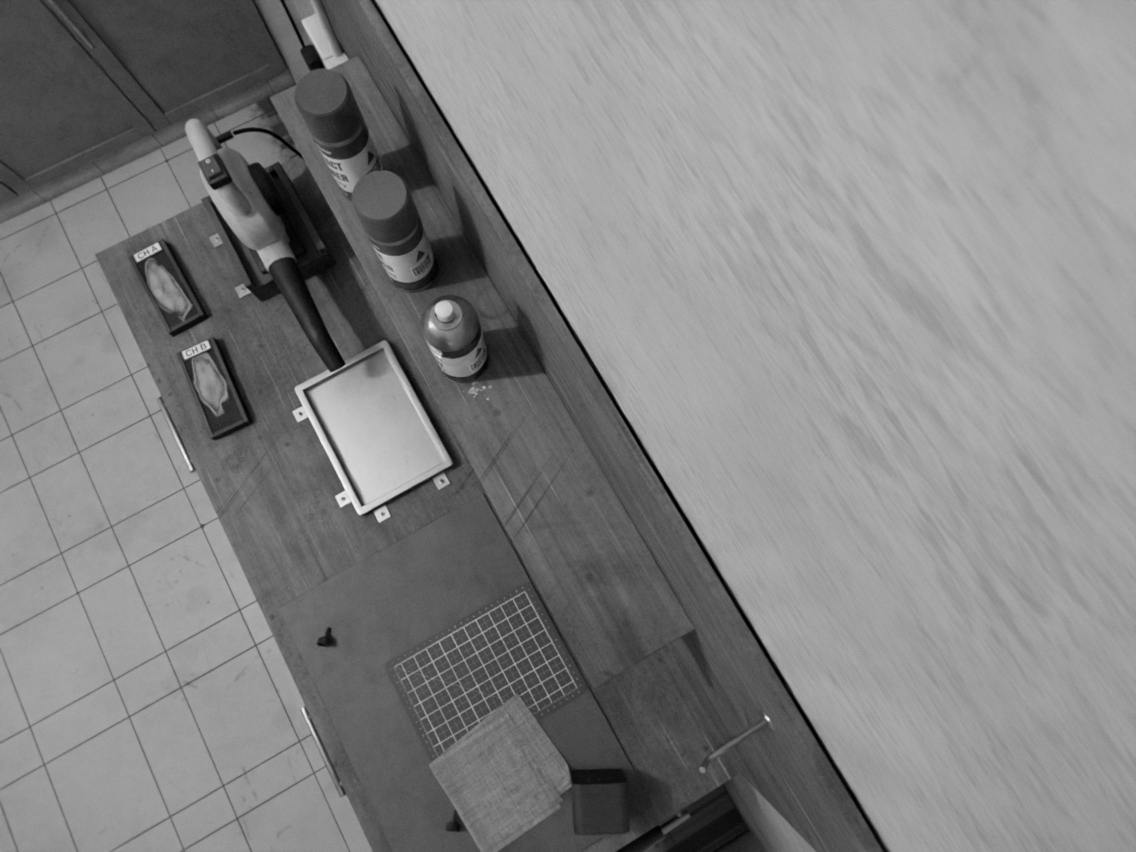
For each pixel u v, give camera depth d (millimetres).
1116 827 272
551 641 1269
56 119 2117
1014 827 357
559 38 377
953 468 250
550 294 737
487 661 1263
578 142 430
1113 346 168
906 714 413
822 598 444
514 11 418
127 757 2024
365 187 771
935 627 324
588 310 621
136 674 2070
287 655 1274
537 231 647
